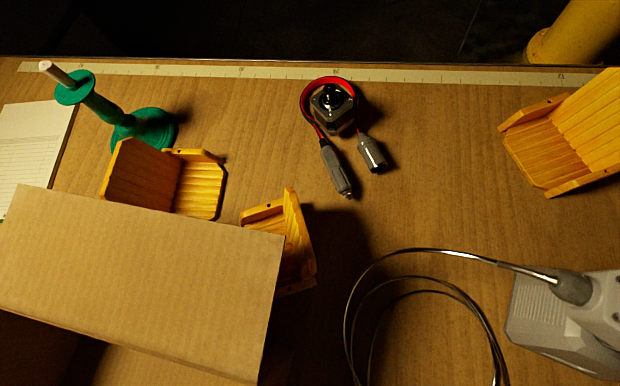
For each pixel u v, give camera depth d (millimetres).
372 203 361
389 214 353
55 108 476
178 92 464
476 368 289
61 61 525
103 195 309
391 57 1516
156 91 471
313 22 1672
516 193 343
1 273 244
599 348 217
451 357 295
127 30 1852
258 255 212
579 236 319
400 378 294
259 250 213
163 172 378
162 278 221
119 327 218
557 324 237
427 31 1546
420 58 1491
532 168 343
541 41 540
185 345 208
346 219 358
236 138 420
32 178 432
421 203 353
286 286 306
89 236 238
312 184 380
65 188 427
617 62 527
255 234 216
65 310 228
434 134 383
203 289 214
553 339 238
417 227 344
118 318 220
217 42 1714
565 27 477
